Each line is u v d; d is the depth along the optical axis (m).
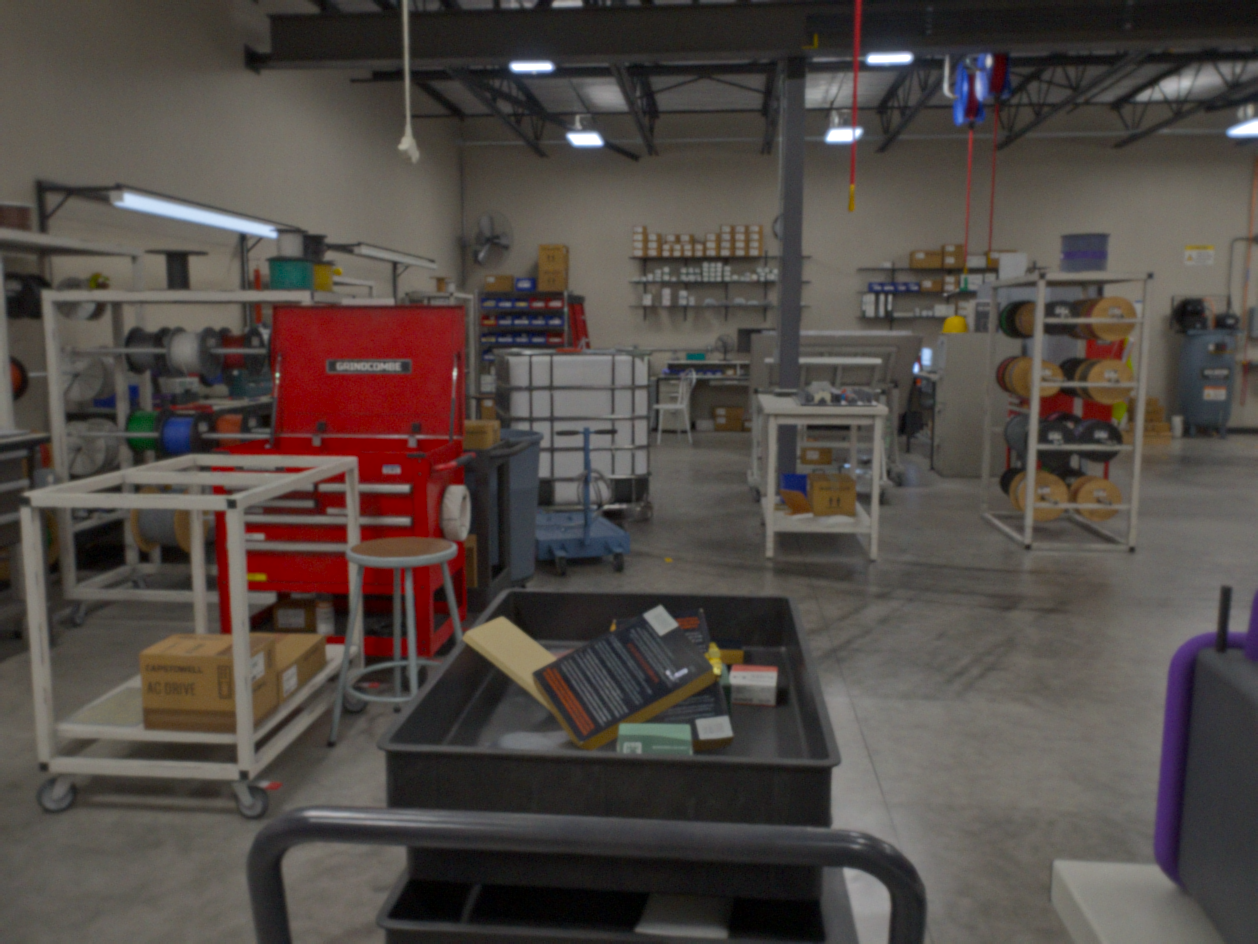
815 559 6.202
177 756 3.328
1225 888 0.728
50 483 4.379
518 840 0.800
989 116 13.536
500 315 14.053
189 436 4.641
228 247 7.657
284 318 4.347
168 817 2.913
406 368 4.308
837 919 1.473
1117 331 6.364
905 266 13.876
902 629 4.752
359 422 4.343
